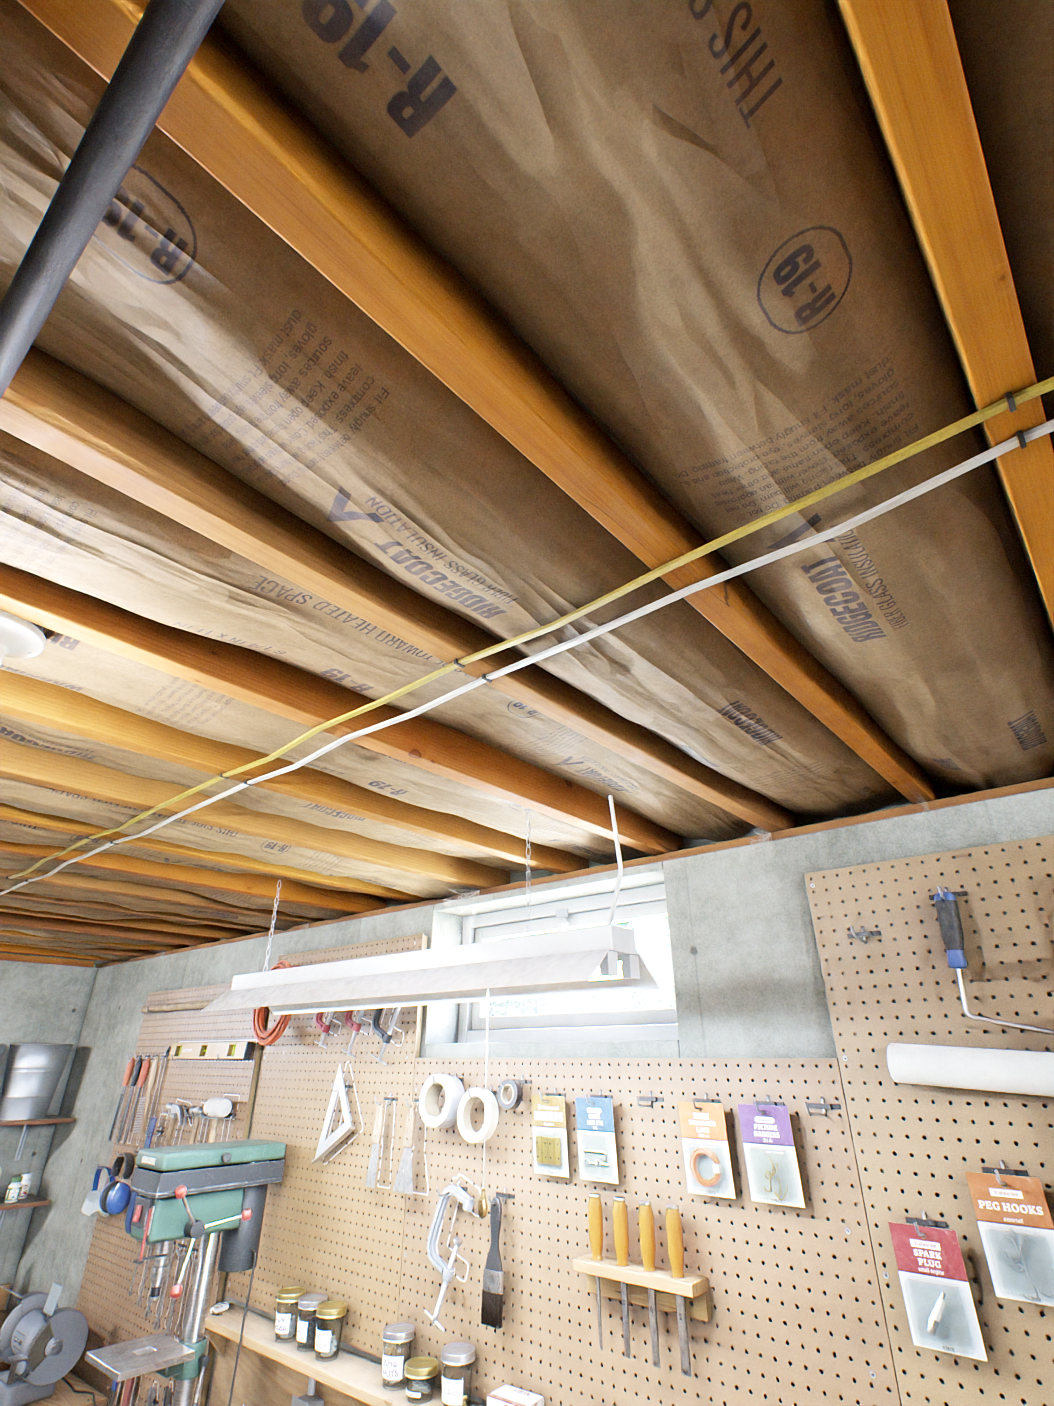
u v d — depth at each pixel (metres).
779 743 1.131
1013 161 0.429
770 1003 1.367
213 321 0.503
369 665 0.981
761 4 0.365
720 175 0.424
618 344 0.522
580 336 0.523
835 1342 1.101
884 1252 1.100
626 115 0.394
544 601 0.777
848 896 1.318
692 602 0.776
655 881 1.735
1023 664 0.926
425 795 1.420
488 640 0.919
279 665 1.019
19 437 0.570
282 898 2.224
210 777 1.346
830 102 0.406
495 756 1.334
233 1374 1.782
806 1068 1.263
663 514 0.695
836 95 0.405
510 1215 1.549
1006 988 1.114
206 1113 2.349
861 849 1.355
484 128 0.397
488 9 0.350
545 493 0.662
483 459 0.619
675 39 0.367
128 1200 2.561
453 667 0.893
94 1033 3.368
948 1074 1.070
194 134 0.383
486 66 0.371
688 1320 1.246
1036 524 0.661
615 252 0.464
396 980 1.372
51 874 1.887
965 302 0.467
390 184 0.443
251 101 0.390
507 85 0.377
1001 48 0.378
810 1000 1.321
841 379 0.545
